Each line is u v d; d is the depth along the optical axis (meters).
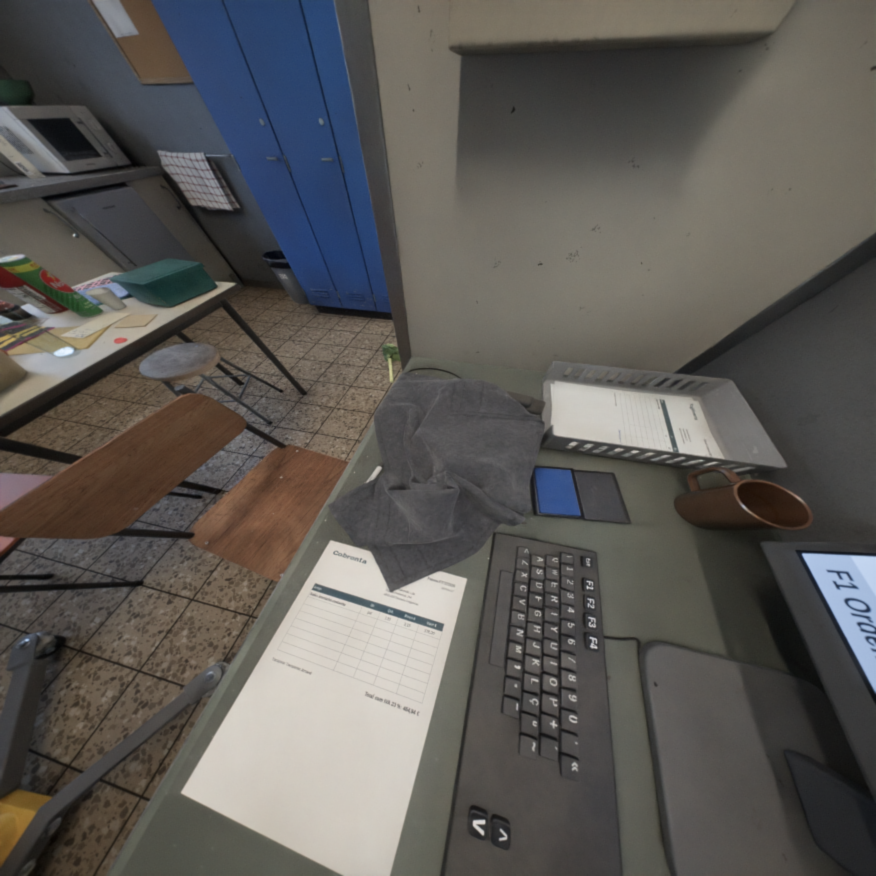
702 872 0.199
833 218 0.349
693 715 0.250
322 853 0.212
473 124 0.335
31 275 0.663
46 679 0.784
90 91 1.425
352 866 0.208
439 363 0.612
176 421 0.511
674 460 0.437
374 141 0.366
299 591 0.327
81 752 0.694
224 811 0.225
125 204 1.583
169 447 0.516
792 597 0.229
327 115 1.060
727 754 0.235
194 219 1.986
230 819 0.223
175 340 1.922
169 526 1.067
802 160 0.310
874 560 0.195
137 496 0.497
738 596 0.319
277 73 0.983
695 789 0.223
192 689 0.697
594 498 0.397
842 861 0.192
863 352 0.358
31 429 1.399
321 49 0.912
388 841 0.215
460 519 0.374
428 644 0.293
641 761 0.240
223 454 1.286
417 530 0.341
